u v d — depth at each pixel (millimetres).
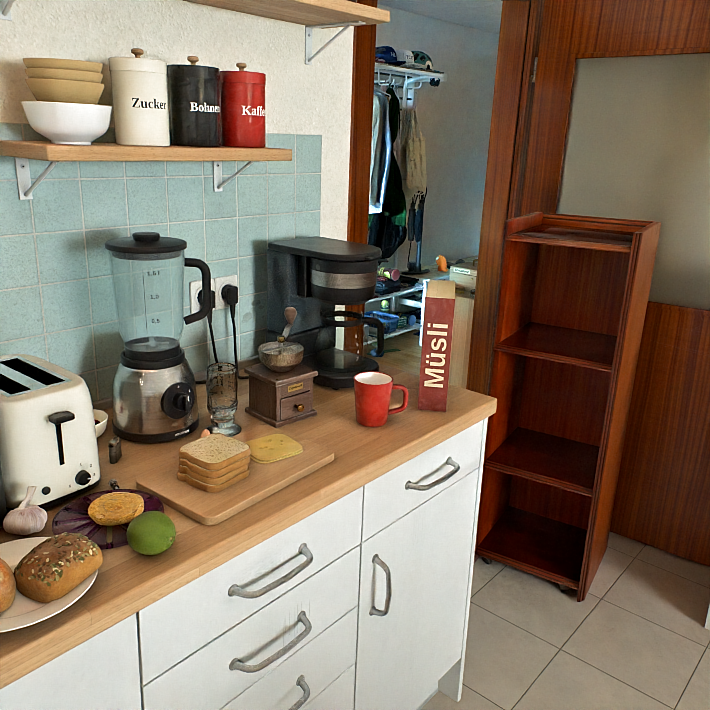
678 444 2554
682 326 2455
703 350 2432
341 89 1871
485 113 5778
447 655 1816
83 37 1318
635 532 2727
